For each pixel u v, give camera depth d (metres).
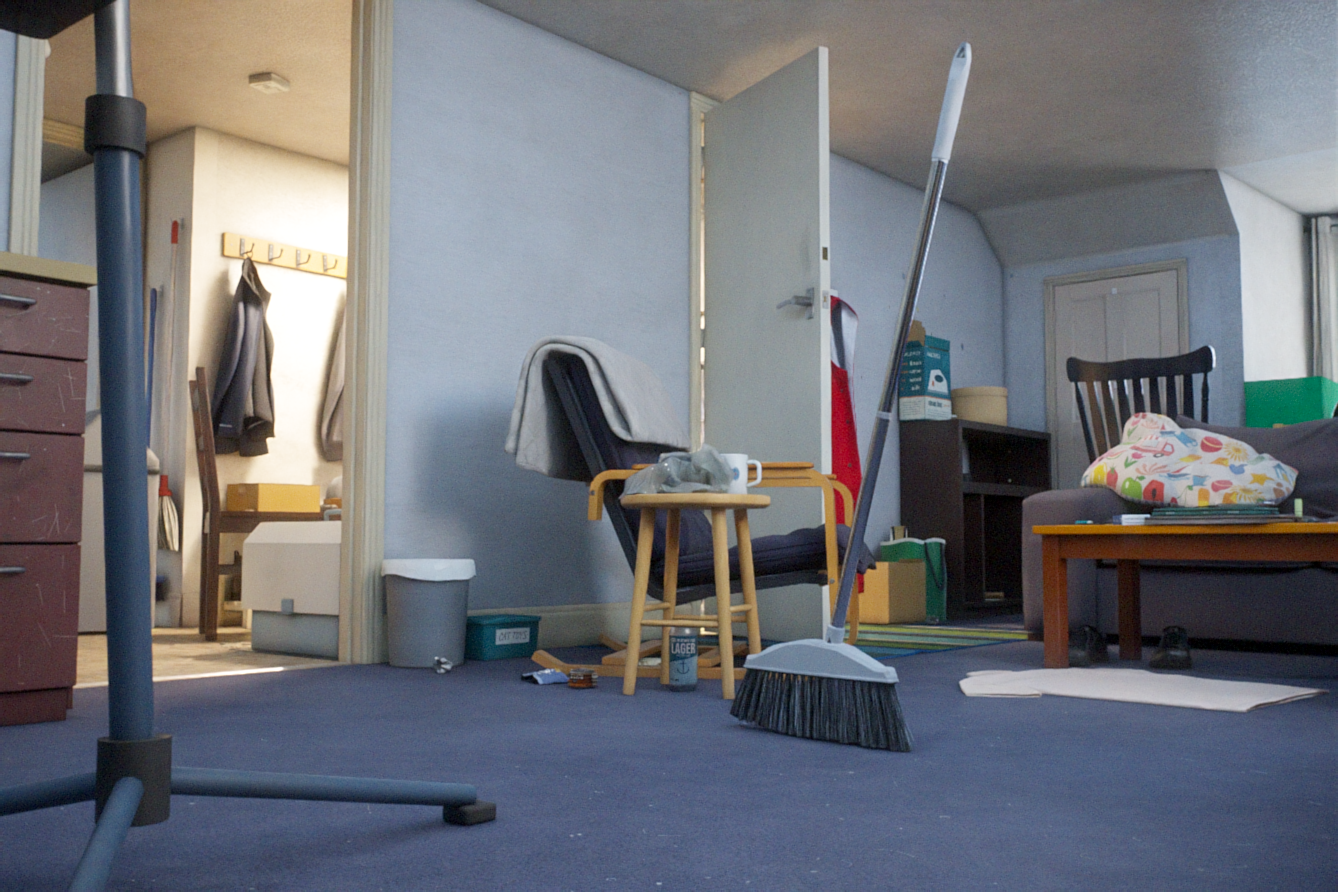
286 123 5.198
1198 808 1.641
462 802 1.540
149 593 1.248
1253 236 6.197
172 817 1.577
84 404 2.474
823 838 1.471
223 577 5.169
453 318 3.890
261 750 2.085
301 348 5.562
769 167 4.442
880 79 4.694
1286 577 3.900
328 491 5.518
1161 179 5.959
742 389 4.547
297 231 5.573
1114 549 3.347
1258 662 3.662
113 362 1.233
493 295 4.019
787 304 4.204
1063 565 3.471
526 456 3.386
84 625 4.636
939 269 6.275
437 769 1.913
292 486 5.208
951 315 6.349
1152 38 4.308
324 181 5.692
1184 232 6.153
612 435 3.358
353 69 3.730
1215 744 2.165
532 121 4.185
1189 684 3.021
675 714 2.531
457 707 2.633
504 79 4.098
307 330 5.589
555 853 1.398
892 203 5.954
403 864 1.349
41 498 2.404
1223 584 4.025
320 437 5.615
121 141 1.235
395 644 3.480
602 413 3.368
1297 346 6.719
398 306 3.732
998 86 4.763
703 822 1.554
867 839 1.466
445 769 1.914
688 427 4.730
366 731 2.297
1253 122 5.165
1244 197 6.112
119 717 1.224
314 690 2.931
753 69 4.597
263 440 5.296
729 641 2.796
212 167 5.275
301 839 1.461
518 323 4.096
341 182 5.761
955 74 2.054
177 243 5.217
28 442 2.390
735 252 4.623
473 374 3.941
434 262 3.843
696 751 2.083
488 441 3.975
